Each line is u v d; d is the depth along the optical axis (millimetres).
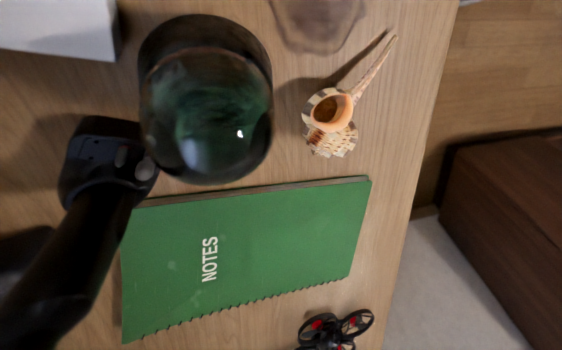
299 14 247
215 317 375
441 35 305
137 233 274
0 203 243
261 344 433
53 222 260
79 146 215
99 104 230
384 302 504
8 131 224
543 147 1474
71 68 216
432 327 1188
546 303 1086
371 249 427
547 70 1518
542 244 1065
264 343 435
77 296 169
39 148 233
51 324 163
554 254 1031
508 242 1195
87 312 174
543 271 1076
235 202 295
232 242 316
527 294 1149
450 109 1409
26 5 178
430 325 1193
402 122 340
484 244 1312
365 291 469
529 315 1156
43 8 179
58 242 187
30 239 249
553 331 1082
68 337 314
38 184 243
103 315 317
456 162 1412
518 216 1138
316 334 452
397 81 312
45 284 170
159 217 274
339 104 274
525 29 1345
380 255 441
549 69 1520
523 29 1341
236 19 233
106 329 325
